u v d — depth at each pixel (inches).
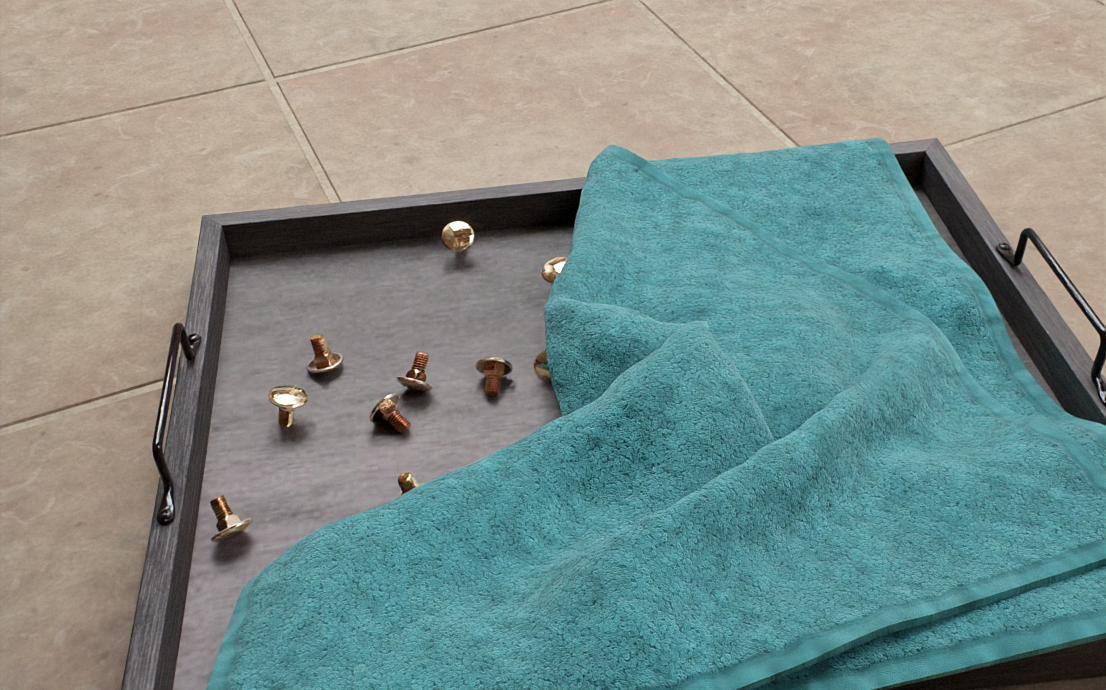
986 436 23.46
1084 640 19.49
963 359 25.53
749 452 22.55
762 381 23.95
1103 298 28.01
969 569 20.48
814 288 26.70
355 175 32.92
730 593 20.06
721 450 22.42
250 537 22.97
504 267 28.84
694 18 38.96
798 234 28.46
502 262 28.99
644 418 22.72
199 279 27.32
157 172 33.30
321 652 19.82
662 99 35.34
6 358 27.81
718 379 23.09
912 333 25.30
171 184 32.85
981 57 36.31
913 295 26.36
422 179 32.67
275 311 27.91
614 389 23.36
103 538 23.78
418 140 34.14
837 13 38.78
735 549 20.56
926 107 34.40
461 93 36.00
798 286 26.76
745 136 33.69
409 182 32.59
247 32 39.31
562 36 38.41
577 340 24.85
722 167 29.66
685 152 33.21
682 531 20.32
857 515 21.65
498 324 27.29
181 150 34.10
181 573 21.82
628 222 28.29
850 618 19.59
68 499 24.57
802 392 23.74
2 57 38.24
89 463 25.28
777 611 19.80
